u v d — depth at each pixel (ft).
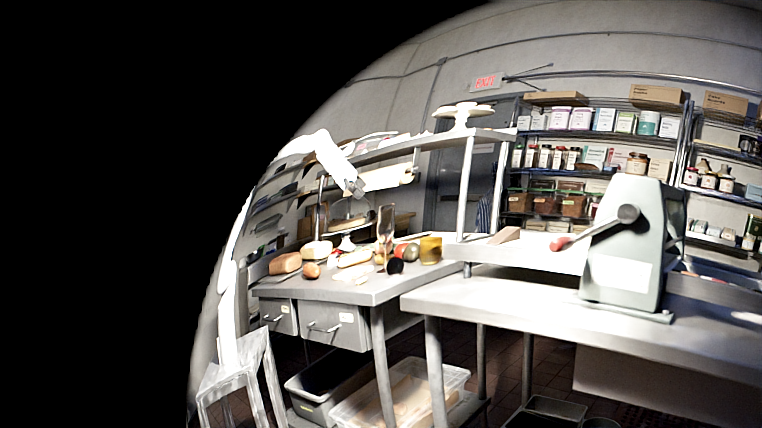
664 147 8.010
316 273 2.894
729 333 2.750
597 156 7.999
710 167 8.071
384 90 6.614
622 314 2.702
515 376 7.826
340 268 3.354
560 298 2.828
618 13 5.560
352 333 2.906
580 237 2.422
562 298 2.719
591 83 7.231
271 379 3.050
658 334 2.474
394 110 7.813
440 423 3.317
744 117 6.066
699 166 7.616
